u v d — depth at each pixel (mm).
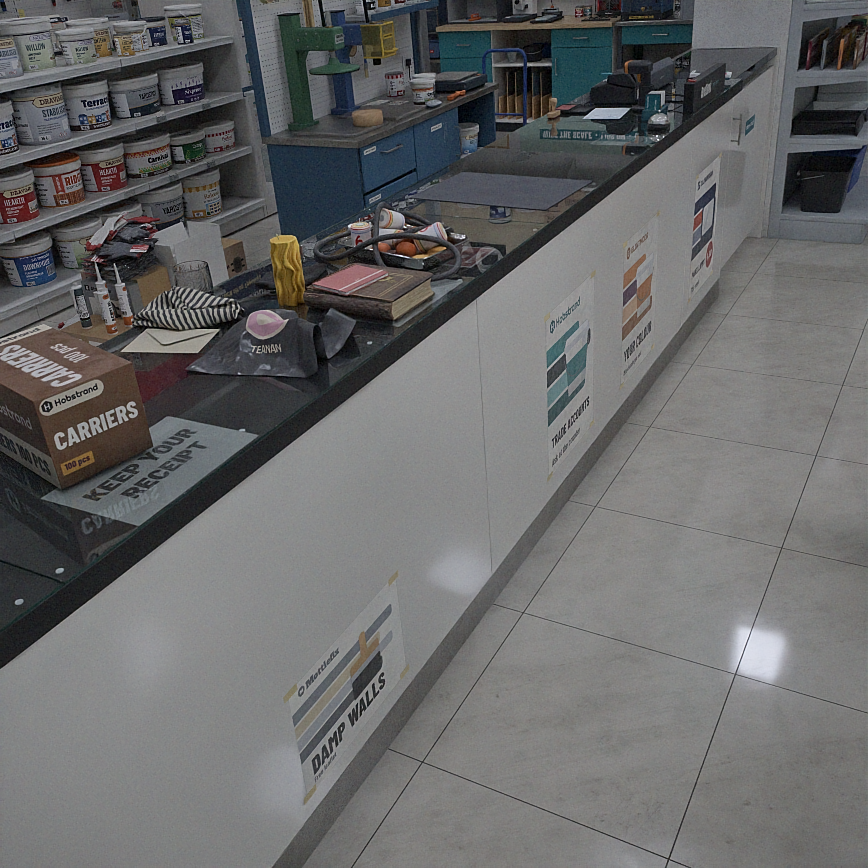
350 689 2098
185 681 1590
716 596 2719
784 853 1990
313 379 1821
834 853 1983
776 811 2079
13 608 1259
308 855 2061
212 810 1723
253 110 6365
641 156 3160
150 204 5851
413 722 2383
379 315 2028
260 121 4789
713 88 3882
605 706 2381
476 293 2240
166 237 5075
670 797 2130
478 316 2341
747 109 4646
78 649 1366
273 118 4851
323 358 1868
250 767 1806
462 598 2563
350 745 2145
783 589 2724
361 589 2063
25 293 5165
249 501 1656
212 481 1513
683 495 3187
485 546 2642
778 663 2468
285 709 1878
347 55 5083
